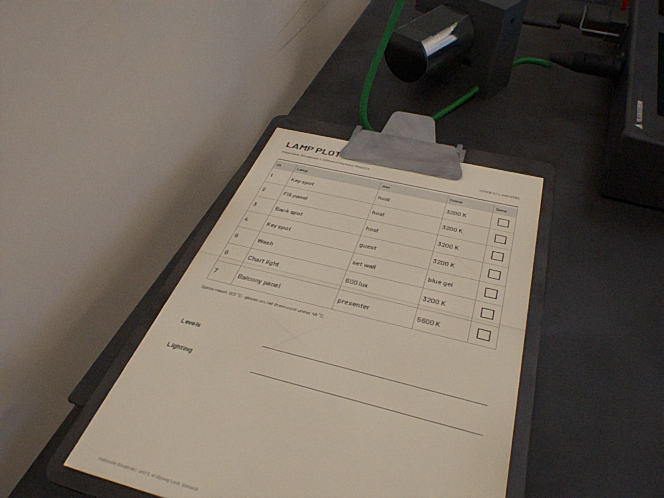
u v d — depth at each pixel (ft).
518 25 1.992
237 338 1.198
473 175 1.543
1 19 0.979
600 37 2.221
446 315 1.242
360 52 2.312
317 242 1.378
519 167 1.572
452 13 1.970
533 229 1.414
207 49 1.600
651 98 1.749
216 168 1.820
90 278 1.373
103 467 1.019
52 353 1.313
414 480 1.010
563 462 1.226
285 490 0.997
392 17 1.761
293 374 1.145
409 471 1.021
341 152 1.589
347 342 1.195
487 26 1.946
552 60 2.067
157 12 1.358
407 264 1.335
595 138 1.961
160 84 1.439
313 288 1.287
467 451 1.045
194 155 1.676
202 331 1.209
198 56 1.566
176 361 1.161
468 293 1.282
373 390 1.123
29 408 1.287
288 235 1.392
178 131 1.567
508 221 1.431
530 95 2.125
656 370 1.375
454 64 2.111
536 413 1.299
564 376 1.362
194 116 1.623
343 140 1.635
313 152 1.599
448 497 0.992
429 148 1.583
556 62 2.064
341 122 2.005
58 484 1.004
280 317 1.234
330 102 2.083
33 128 1.101
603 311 1.487
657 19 2.080
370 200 1.475
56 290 1.273
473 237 1.394
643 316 1.478
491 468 1.026
